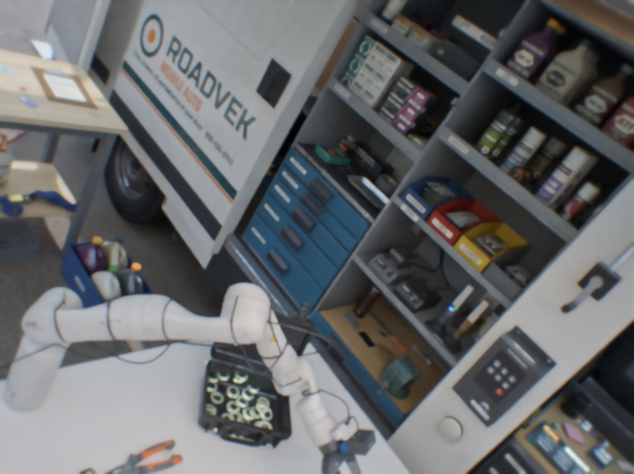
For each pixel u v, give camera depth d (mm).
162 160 2896
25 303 2554
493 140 1925
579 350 1585
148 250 3315
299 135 2474
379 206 2277
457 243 2018
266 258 2623
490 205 2444
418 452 1949
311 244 2429
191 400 1512
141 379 1484
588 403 2232
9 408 1239
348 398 1845
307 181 2428
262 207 2626
